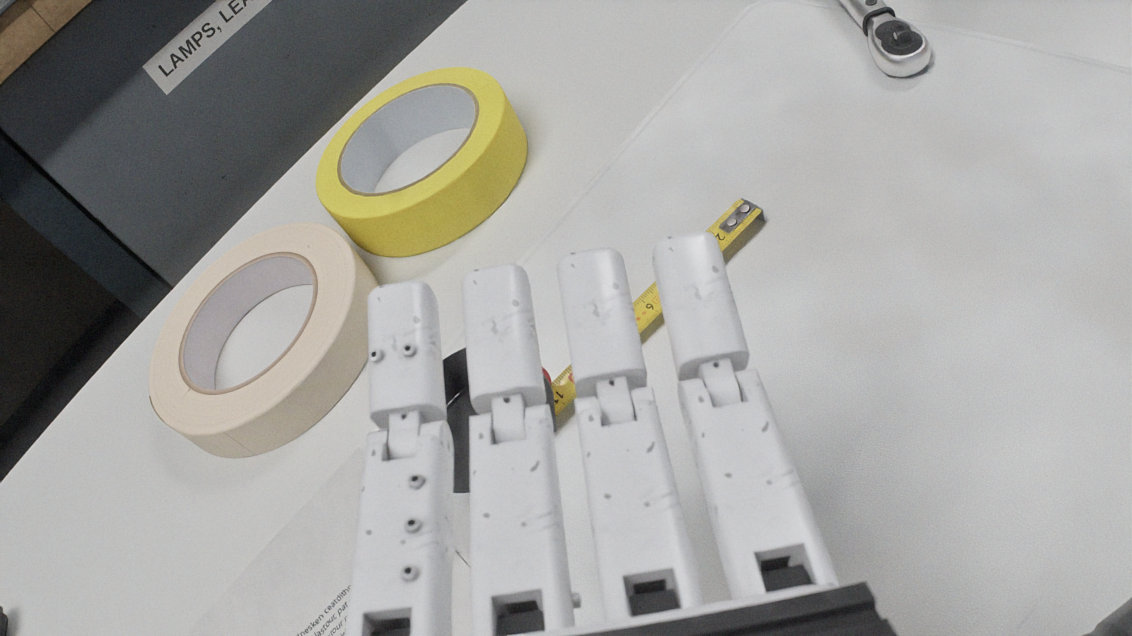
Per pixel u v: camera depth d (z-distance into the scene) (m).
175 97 0.672
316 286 0.350
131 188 0.673
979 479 0.221
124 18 0.611
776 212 0.309
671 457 0.263
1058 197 0.266
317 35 0.753
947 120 0.305
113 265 0.686
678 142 0.353
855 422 0.247
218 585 0.300
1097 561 0.195
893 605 0.210
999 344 0.243
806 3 0.381
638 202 0.339
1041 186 0.271
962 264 0.265
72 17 0.558
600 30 0.434
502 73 0.443
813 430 0.250
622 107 0.386
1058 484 0.211
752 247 0.303
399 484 0.131
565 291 0.153
